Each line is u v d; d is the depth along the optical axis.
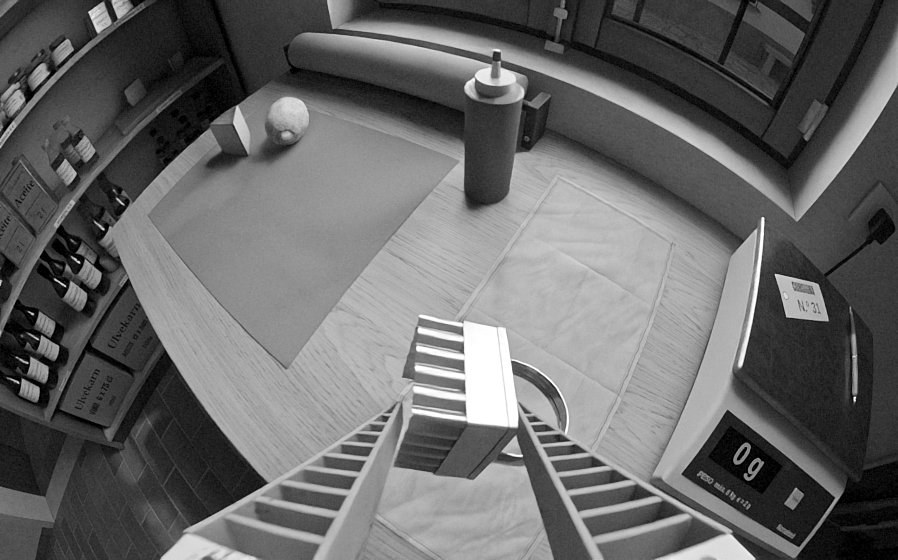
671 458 0.251
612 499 0.077
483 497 0.274
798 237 0.338
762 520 0.197
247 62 0.816
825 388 0.202
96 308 0.735
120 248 0.408
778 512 0.191
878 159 0.166
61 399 0.618
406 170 0.458
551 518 0.081
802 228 0.324
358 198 0.434
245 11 0.616
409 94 0.515
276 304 0.363
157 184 0.479
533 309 0.362
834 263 0.306
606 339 0.346
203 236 0.412
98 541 0.650
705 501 0.225
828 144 0.257
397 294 0.370
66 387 0.645
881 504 0.239
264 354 0.335
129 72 0.634
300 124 0.462
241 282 0.376
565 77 0.437
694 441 0.238
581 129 0.480
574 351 0.339
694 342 0.343
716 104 0.373
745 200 0.374
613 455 0.290
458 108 0.475
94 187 0.721
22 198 0.349
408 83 0.476
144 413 1.039
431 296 0.370
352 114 0.529
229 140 0.463
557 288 0.374
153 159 0.933
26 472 0.591
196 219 0.427
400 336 0.349
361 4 0.570
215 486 0.943
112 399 0.877
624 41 0.394
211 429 1.049
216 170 0.479
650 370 0.330
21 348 0.507
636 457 0.288
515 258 0.391
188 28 0.715
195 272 0.383
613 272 0.383
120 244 0.413
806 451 0.193
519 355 0.339
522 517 0.265
